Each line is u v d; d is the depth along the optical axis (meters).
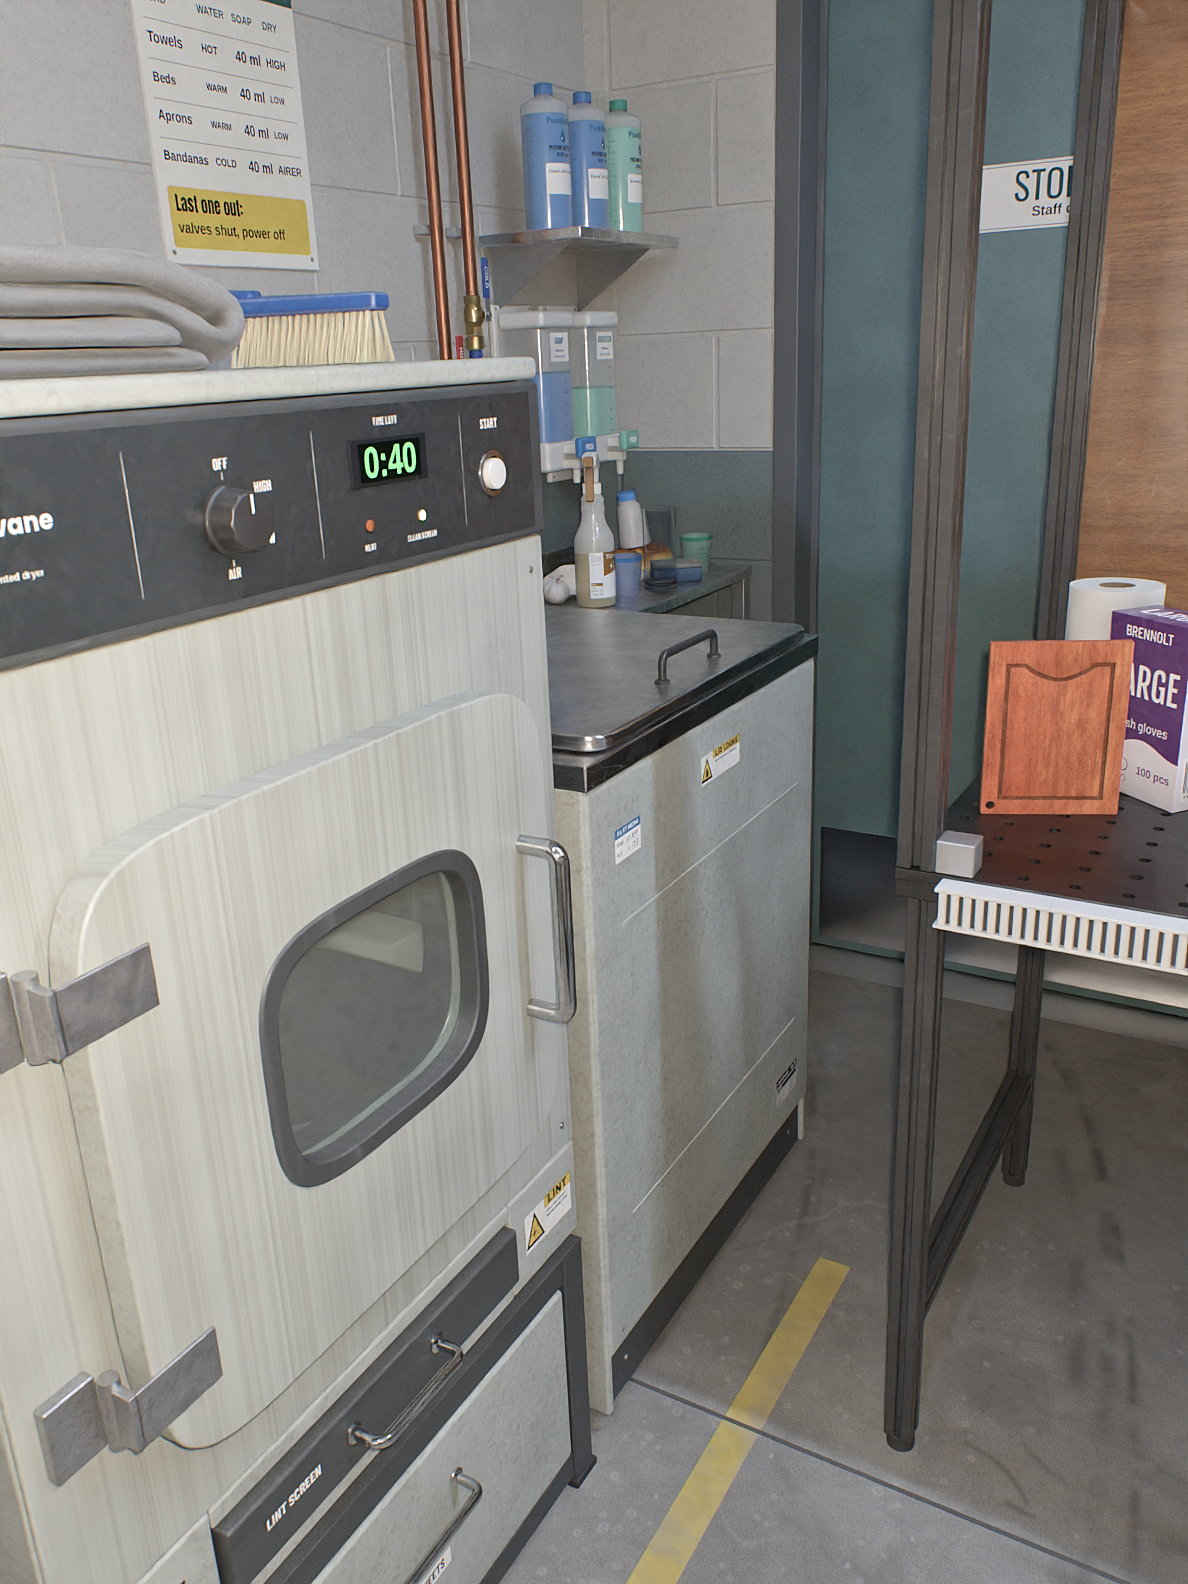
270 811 0.877
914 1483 1.548
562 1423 1.507
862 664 2.666
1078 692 1.416
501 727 1.113
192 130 1.689
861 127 2.349
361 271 2.010
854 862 2.816
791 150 2.324
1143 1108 2.270
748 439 2.538
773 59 2.297
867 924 2.846
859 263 2.424
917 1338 1.534
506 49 2.255
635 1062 1.535
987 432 2.399
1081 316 1.644
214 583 0.849
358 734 0.983
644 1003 1.535
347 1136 1.021
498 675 1.169
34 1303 0.808
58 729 0.767
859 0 2.286
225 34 1.715
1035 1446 1.593
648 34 2.396
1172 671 1.420
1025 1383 1.688
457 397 1.050
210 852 0.834
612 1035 1.472
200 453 0.824
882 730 2.689
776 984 1.934
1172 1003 2.550
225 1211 0.891
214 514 0.830
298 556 0.914
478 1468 1.346
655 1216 1.650
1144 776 1.484
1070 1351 1.738
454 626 1.100
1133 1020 2.550
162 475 0.801
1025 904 1.246
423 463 1.020
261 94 1.782
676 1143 1.678
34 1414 0.817
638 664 1.654
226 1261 0.899
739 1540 1.485
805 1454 1.595
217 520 0.829
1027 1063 1.997
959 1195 1.736
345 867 0.954
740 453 2.557
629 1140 1.550
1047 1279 1.871
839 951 2.892
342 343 1.147
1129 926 1.201
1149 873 1.297
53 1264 0.817
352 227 1.980
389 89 2.014
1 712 0.732
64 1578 0.861
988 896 1.267
